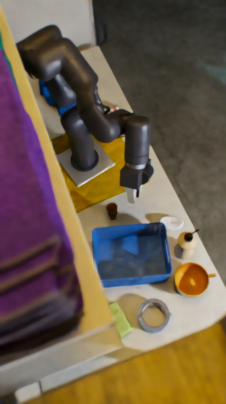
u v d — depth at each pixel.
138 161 1.065
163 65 3.061
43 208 0.394
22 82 0.764
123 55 3.146
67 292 0.393
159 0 3.461
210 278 1.329
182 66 3.042
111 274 1.352
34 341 0.466
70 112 1.310
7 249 0.374
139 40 3.221
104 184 1.537
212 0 3.412
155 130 2.752
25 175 0.416
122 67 3.080
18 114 0.464
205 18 3.302
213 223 2.373
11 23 1.742
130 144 1.042
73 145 1.427
